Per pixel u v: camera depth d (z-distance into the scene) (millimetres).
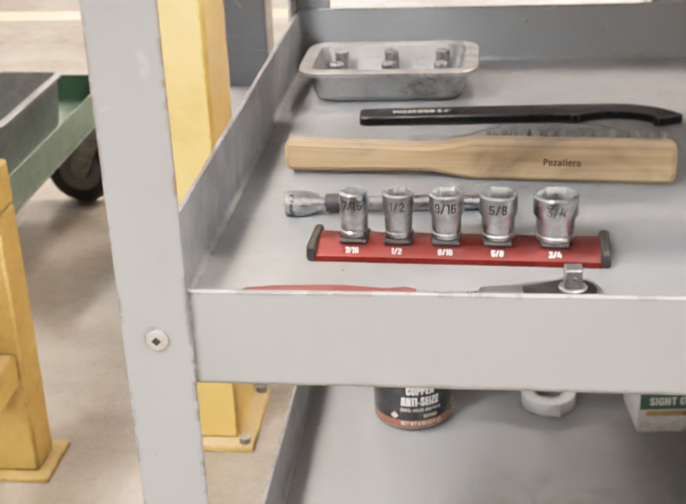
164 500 641
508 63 1110
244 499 1337
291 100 1036
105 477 1387
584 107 958
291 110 1010
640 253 726
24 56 3108
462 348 587
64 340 1694
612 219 774
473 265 720
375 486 1066
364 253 730
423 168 848
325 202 793
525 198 812
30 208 2152
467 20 1112
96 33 538
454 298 576
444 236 724
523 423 1148
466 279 703
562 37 1109
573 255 712
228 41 1989
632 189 819
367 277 711
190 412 616
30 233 2048
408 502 1043
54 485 1377
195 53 1241
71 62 3038
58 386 1579
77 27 3371
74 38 3259
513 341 582
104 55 542
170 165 560
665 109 944
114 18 534
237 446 1419
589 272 705
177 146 1287
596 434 1127
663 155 813
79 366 1624
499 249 720
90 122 2022
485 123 955
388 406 1138
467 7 1107
